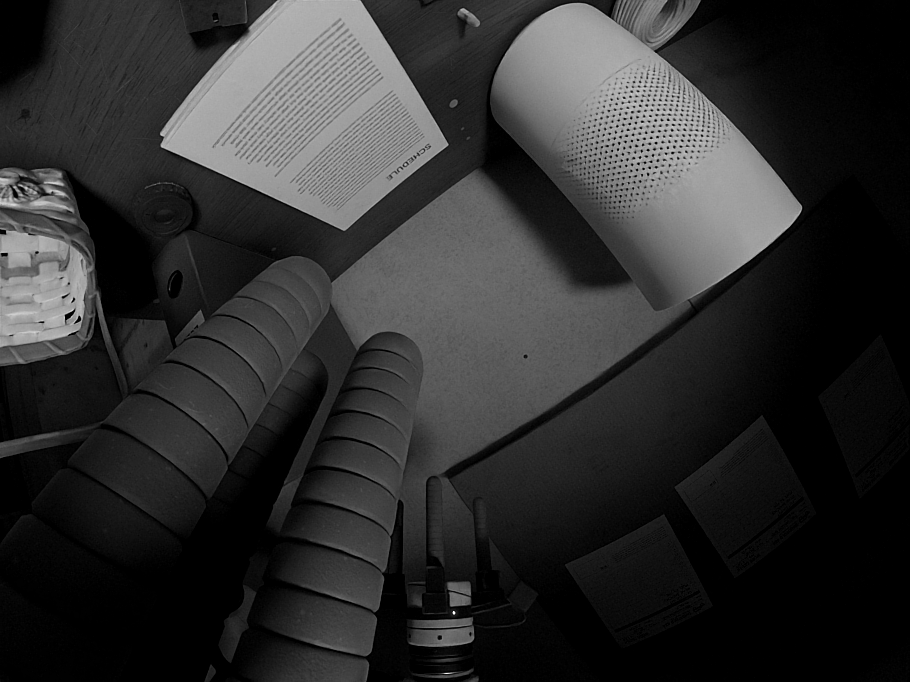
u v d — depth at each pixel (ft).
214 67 0.658
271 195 1.134
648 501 1.663
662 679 1.543
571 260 1.975
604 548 1.698
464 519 2.031
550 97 1.147
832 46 1.461
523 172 2.082
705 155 0.895
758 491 1.477
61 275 0.674
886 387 1.259
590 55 1.013
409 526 2.122
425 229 2.226
